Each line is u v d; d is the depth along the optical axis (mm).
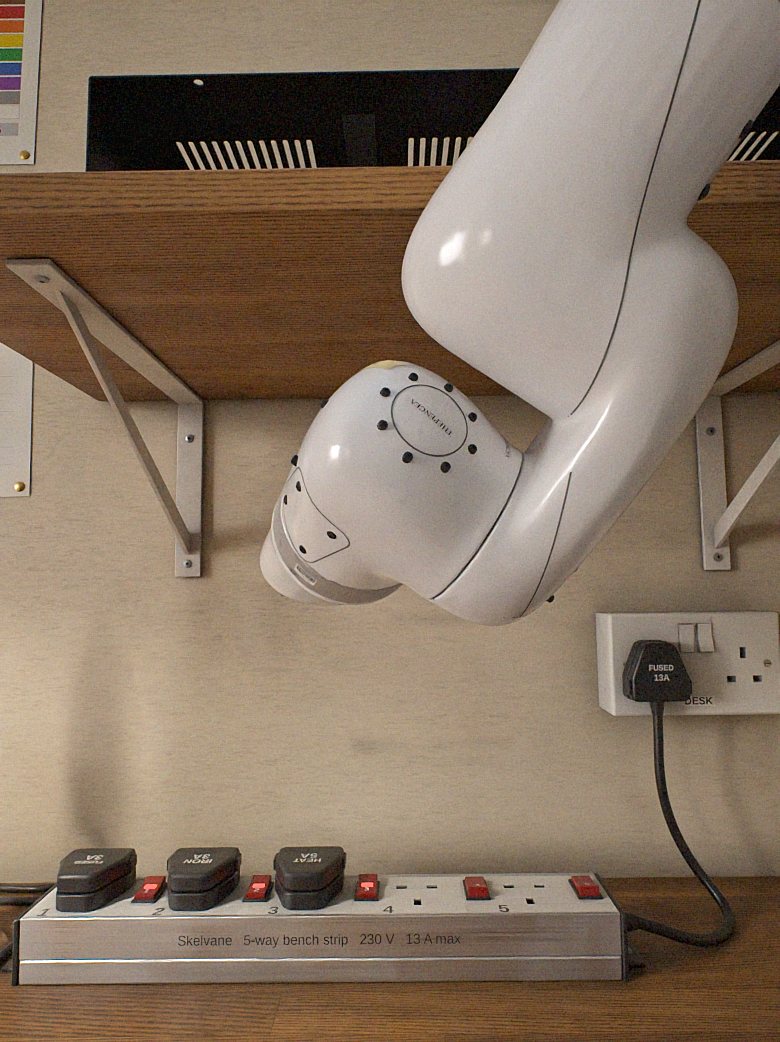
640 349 218
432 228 228
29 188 310
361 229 325
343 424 238
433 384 252
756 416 622
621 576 609
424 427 239
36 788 596
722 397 624
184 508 612
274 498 619
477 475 245
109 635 608
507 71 335
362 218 316
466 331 235
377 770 595
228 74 336
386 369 252
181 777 596
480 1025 389
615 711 558
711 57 195
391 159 404
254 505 618
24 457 623
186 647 607
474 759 595
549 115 206
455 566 251
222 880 462
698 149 208
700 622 564
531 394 248
